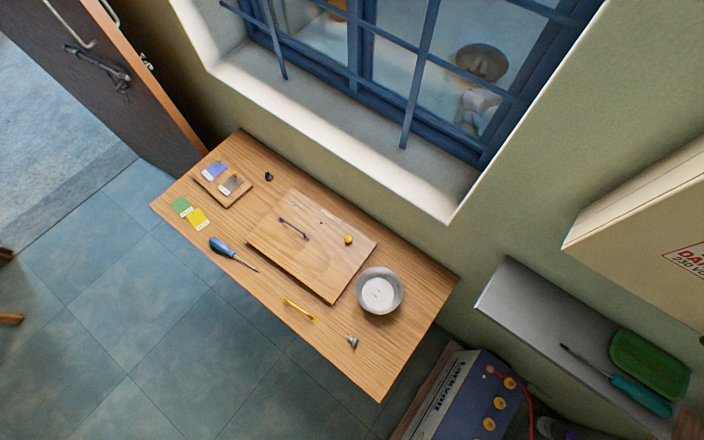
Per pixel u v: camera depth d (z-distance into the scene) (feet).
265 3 2.475
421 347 5.172
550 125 1.305
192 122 5.341
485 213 2.057
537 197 1.659
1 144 6.868
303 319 2.964
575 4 1.511
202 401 4.860
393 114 2.851
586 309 2.106
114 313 5.402
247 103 3.177
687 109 0.978
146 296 5.519
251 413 4.794
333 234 3.210
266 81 3.144
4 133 6.991
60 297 5.514
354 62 2.656
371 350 2.852
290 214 3.303
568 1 1.519
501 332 3.612
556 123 1.282
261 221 3.270
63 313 5.403
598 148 1.251
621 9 0.899
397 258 3.207
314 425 4.729
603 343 2.019
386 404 4.840
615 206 1.216
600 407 3.445
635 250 1.178
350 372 2.779
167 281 5.627
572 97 1.166
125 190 6.392
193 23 2.818
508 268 2.222
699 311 1.207
